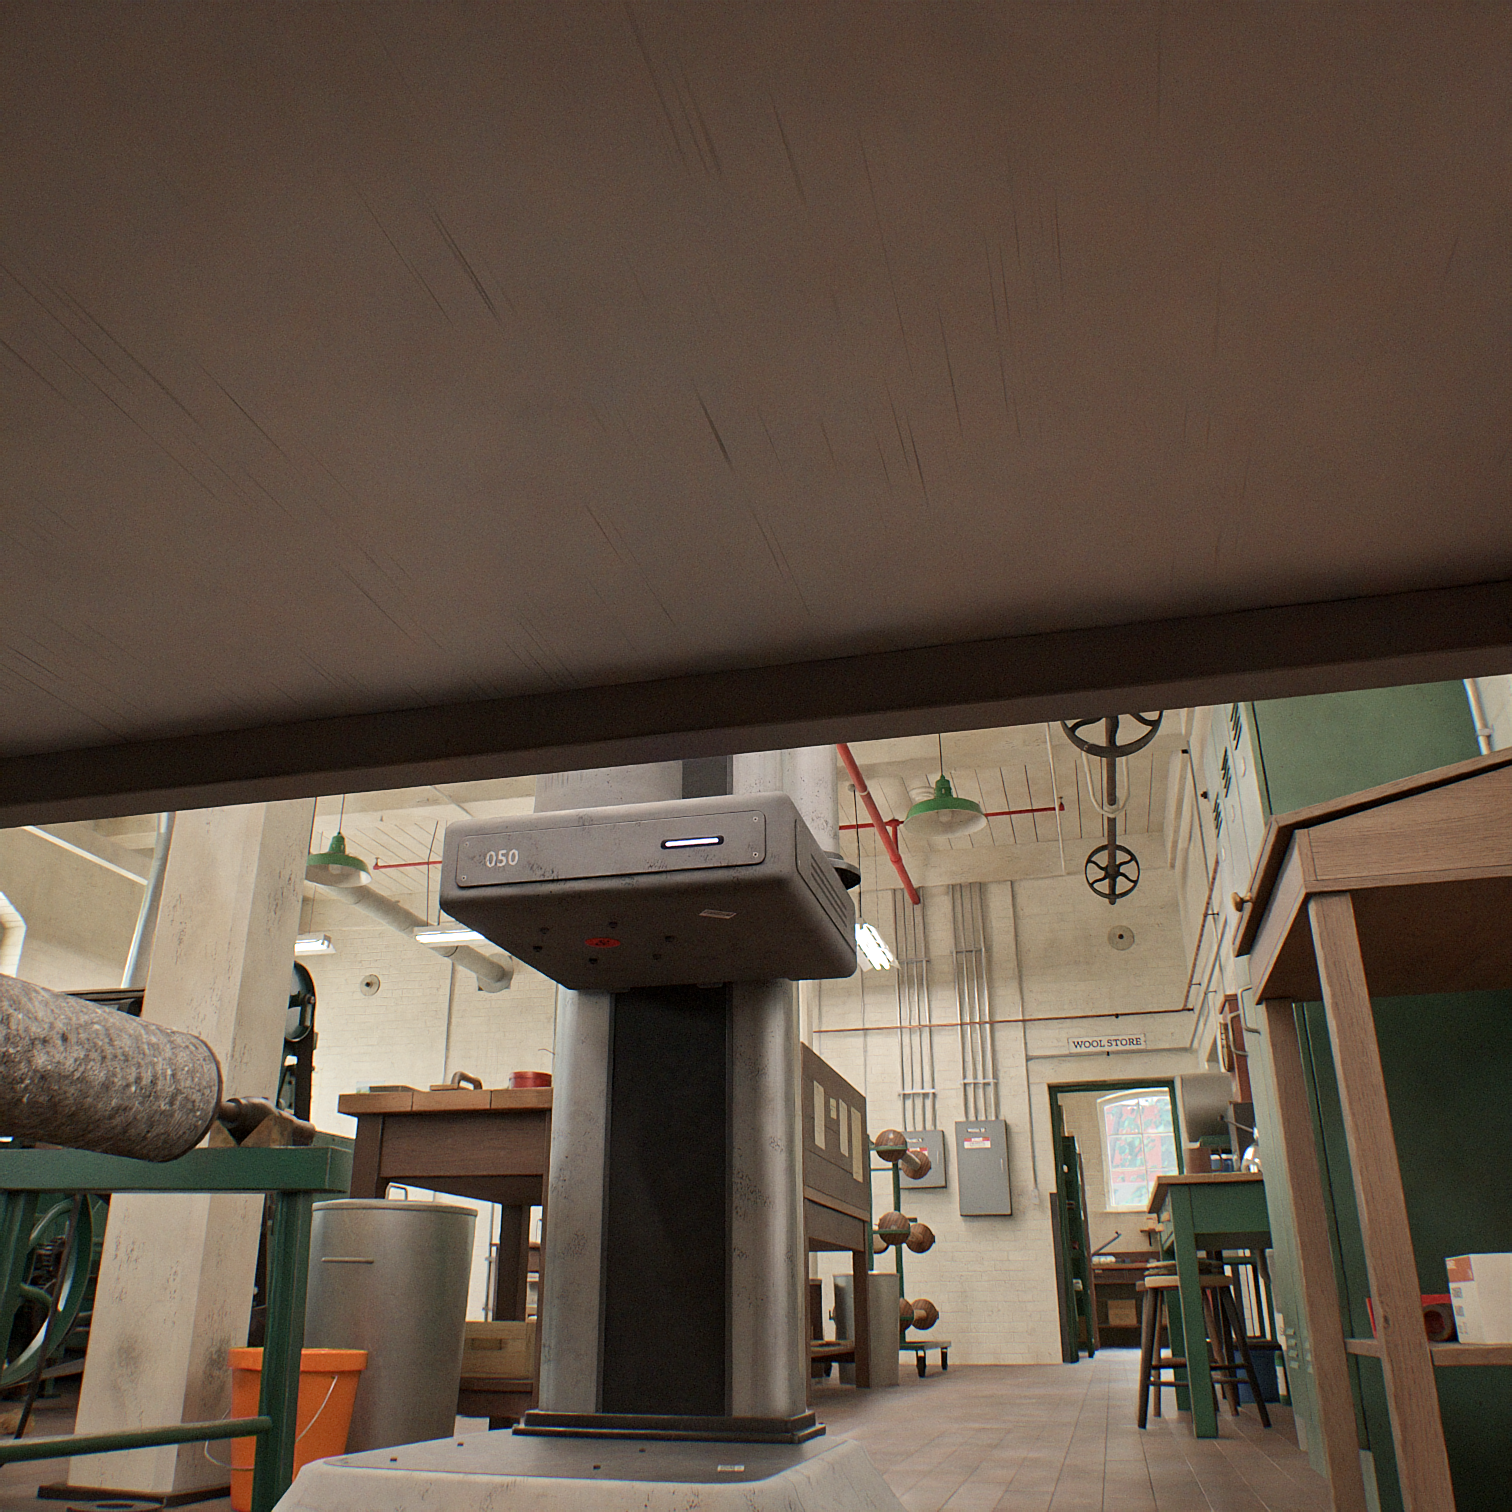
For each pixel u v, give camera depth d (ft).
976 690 2.647
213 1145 7.208
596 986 4.179
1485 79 1.445
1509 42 1.400
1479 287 1.748
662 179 1.600
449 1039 39.788
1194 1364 12.702
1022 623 2.623
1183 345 1.869
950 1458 11.009
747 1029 4.056
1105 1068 34.580
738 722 2.758
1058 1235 33.254
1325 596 2.516
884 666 2.721
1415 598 2.484
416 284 1.764
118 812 3.225
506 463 2.139
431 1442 3.464
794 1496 2.762
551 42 1.421
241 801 3.151
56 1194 21.331
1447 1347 5.135
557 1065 4.197
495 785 31.829
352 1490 2.810
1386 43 1.407
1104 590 2.503
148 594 2.522
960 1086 35.390
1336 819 6.101
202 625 2.636
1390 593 2.504
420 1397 9.066
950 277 1.751
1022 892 37.054
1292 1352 9.828
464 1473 2.821
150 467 2.142
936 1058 35.852
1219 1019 27.941
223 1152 7.158
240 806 9.656
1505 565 2.405
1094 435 2.064
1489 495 2.199
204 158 1.562
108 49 1.419
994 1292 33.126
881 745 29.632
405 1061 39.873
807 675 2.759
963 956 36.653
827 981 37.497
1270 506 2.239
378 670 2.820
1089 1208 50.977
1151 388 1.957
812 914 3.491
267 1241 19.994
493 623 2.630
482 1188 11.997
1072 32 1.405
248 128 1.522
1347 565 2.412
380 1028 40.528
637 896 3.322
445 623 2.630
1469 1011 8.129
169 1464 7.899
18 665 2.798
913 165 1.578
